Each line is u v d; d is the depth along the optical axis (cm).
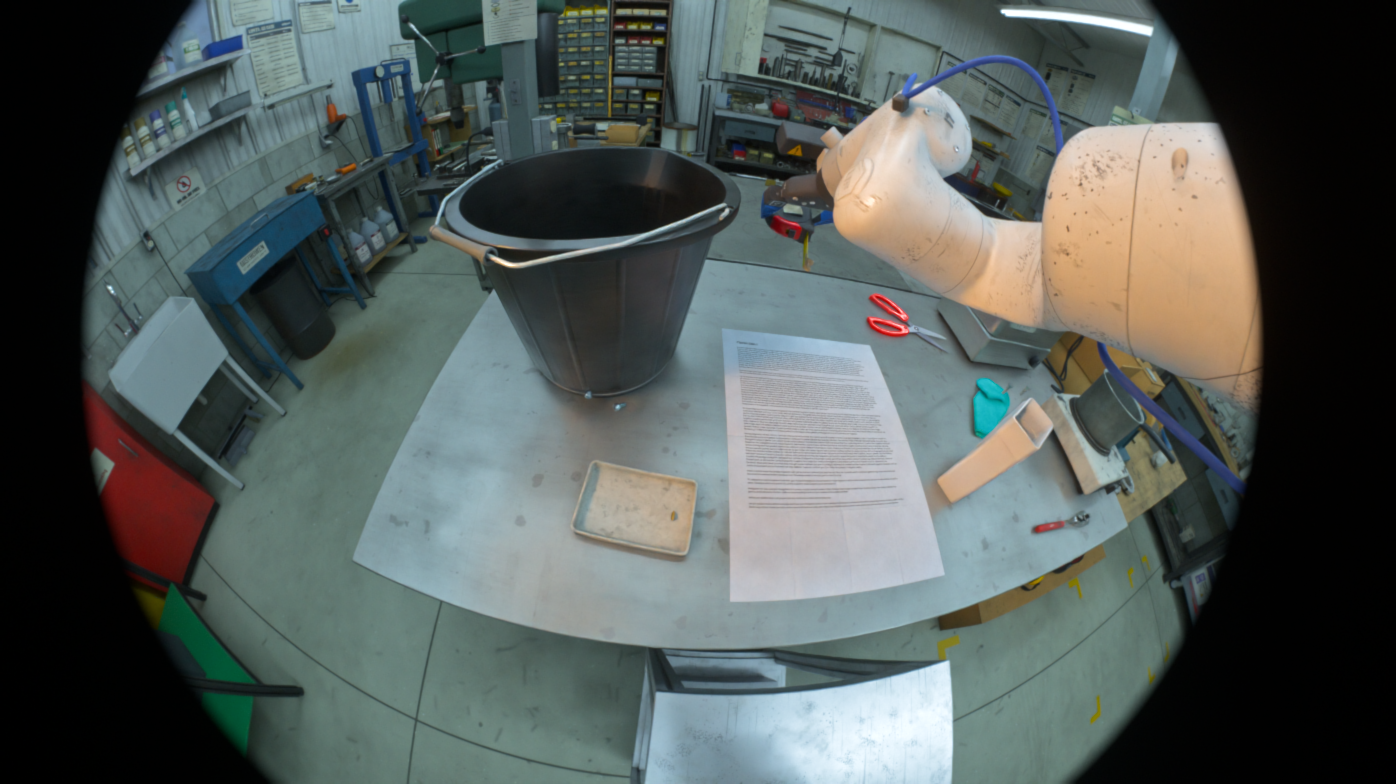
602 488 37.4
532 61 57.1
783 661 68.6
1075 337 57.8
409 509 31.9
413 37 57.7
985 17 184.5
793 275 73.4
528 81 58.5
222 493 76.1
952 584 28.9
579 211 50.5
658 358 43.8
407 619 76.4
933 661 28.6
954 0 185.1
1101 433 34.0
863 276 77.3
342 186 142.8
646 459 40.9
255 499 83.2
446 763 44.3
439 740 49.6
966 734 48.5
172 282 59.0
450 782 39.5
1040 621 72.3
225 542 62.2
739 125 293.7
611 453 41.0
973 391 52.6
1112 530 27.8
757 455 42.2
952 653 74.6
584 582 30.0
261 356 129.5
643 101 312.9
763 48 276.2
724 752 22.0
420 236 244.4
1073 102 166.3
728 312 62.0
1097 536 28.1
